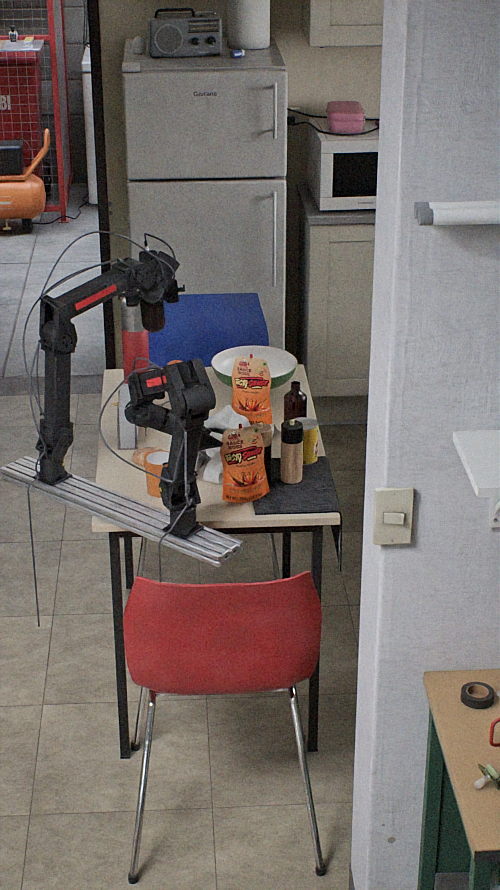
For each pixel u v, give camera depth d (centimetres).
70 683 408.0
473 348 246.5
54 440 348.9
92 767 374.4
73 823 355.0
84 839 349.8
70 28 833.4
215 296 460.8
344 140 507.2
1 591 452.6
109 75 532.1
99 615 439.8
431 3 220.0
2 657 419.8
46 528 488.8
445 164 231.7
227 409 379.5
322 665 415.4
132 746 380.0
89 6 523.8
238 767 374.1
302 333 559.4
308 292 532.2
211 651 315.5
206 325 462.0
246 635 313.0
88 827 353.7
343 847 346.8
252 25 498.0
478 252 238.7
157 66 477.1
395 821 293.4
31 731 388.2
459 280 240.8
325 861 342.5
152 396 332.3
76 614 440.5
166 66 477.0
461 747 255.1
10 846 347.7
